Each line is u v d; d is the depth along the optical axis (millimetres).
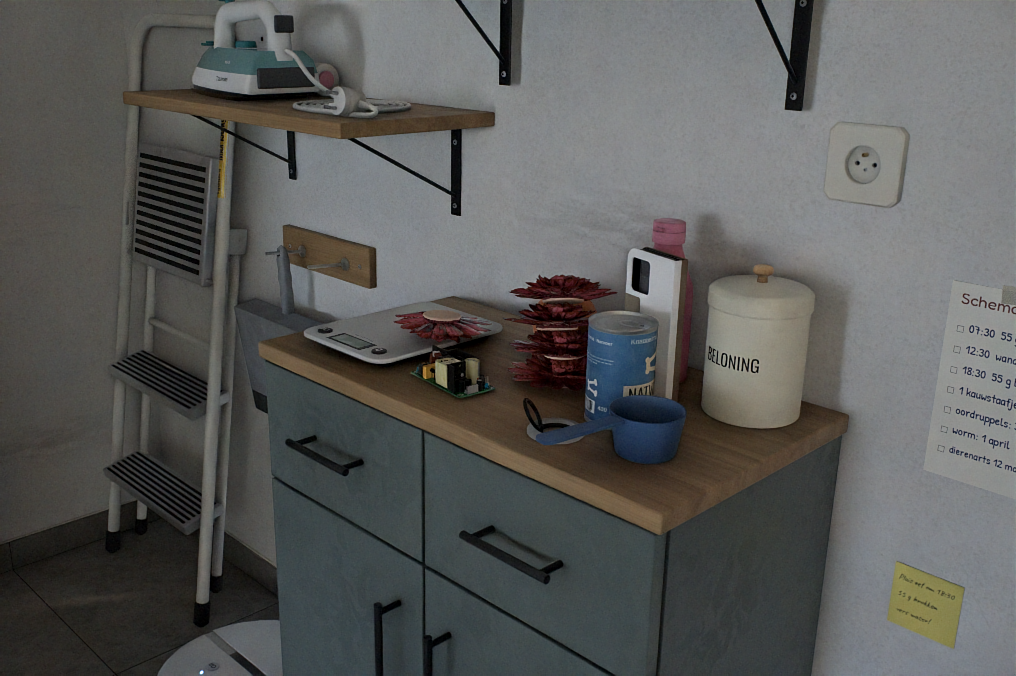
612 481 940
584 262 1372
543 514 995
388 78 1587
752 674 1099
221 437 2049
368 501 1213
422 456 1120
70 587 2208
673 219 1168
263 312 1846
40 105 2094
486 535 1065
